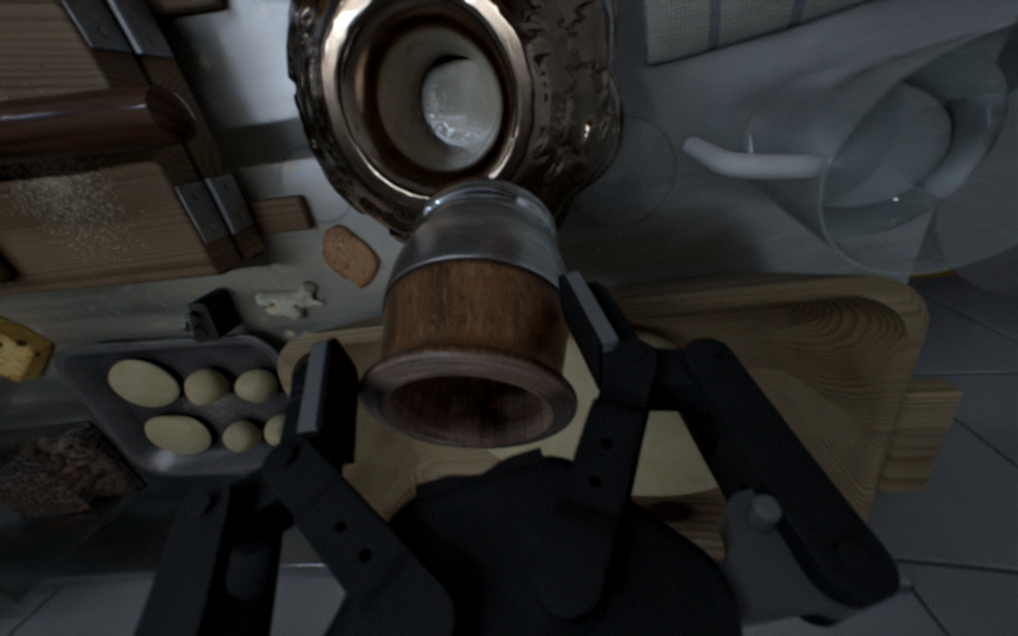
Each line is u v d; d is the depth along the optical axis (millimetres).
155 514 629
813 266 378
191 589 89
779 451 90
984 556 454
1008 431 577
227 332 447
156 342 466
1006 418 595
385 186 287
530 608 78
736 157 228
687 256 384
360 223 400
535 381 134
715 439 114
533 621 76
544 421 164
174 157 325
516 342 138
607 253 391
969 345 729
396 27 253
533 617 77
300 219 392
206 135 354
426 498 95
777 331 390
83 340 505
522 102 254
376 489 468
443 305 141
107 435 584
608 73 286
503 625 77
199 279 449
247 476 111
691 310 298
